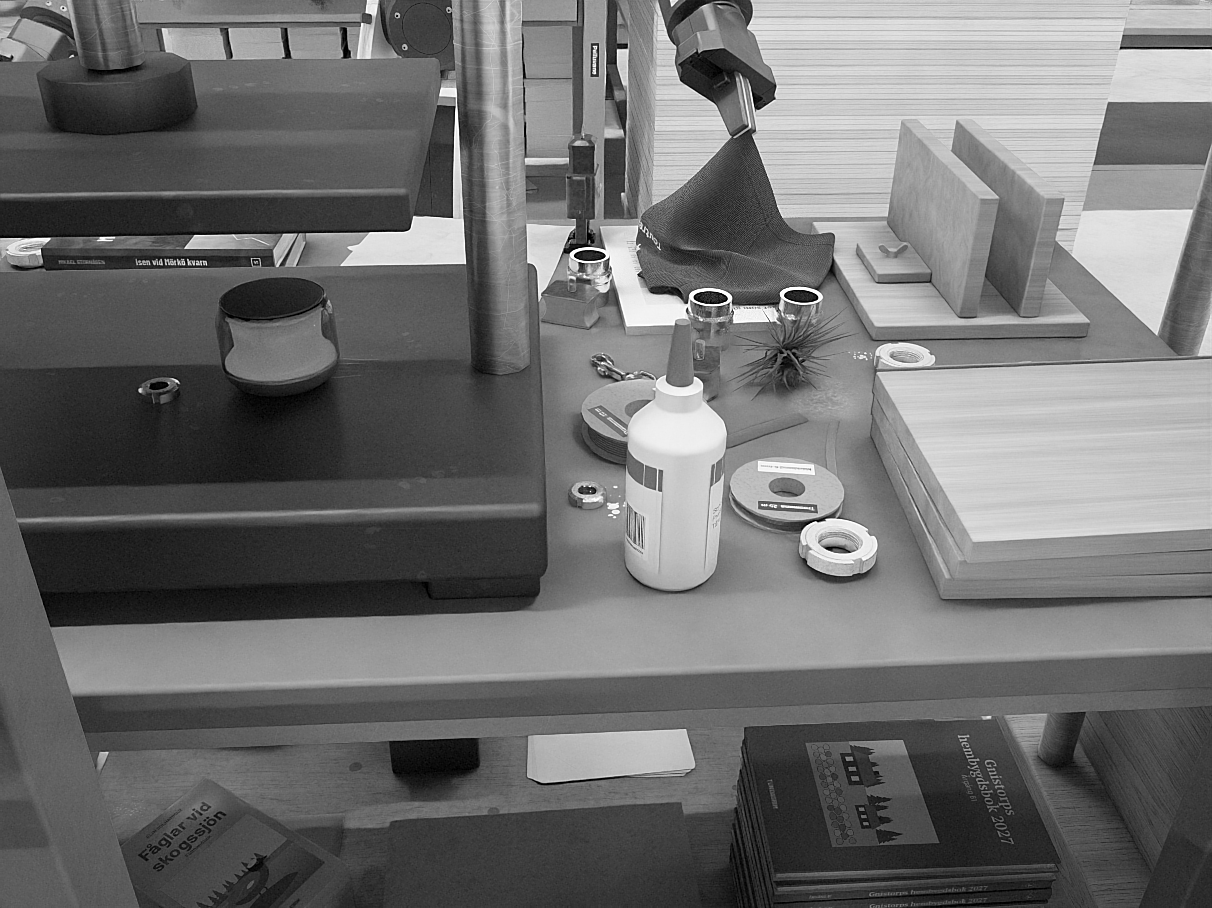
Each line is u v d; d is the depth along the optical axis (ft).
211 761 4.328
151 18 7.674
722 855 3.993
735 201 3.703
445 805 4.165
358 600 2.367
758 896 3.470
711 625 2.314
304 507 2.217
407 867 3.698
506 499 2.249
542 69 10.974
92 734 2.383
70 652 2.221
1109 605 2.381
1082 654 2.257
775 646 2.263
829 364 3.287
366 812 4.133
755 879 3.522
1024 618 2.343
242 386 2.538
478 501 2.242
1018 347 3.395
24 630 1.716
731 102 3.606
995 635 2.298
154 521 2.186
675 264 3.759
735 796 4.217
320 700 2.179
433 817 4.118
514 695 2.205
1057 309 3.502
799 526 2.597
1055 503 2.375
